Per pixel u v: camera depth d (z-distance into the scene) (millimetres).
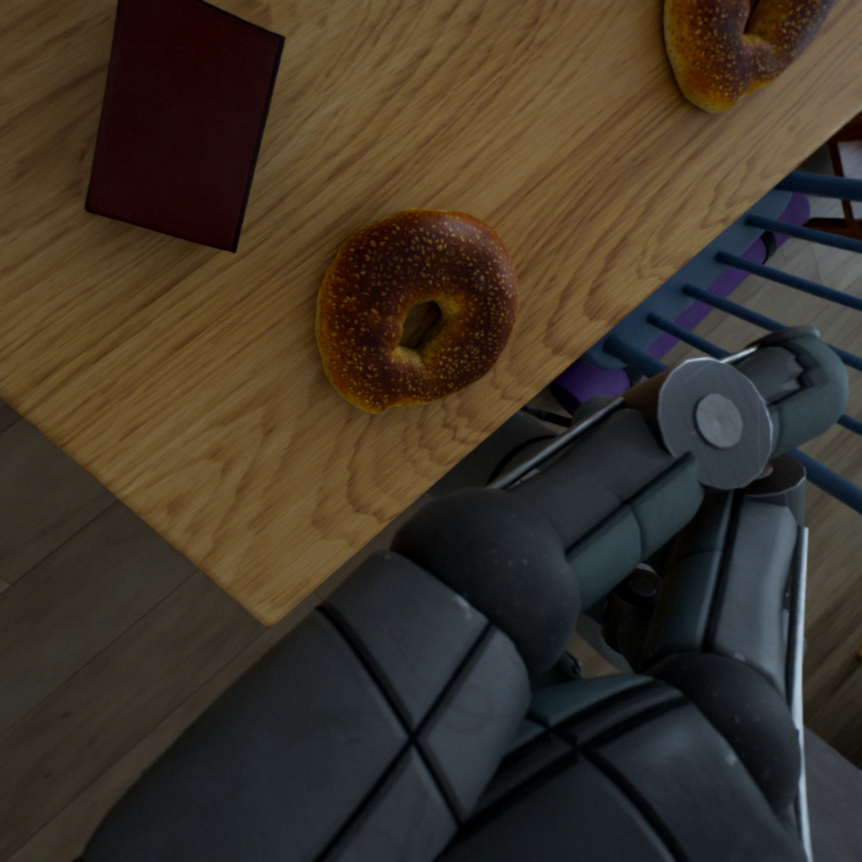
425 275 301
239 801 62
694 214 393
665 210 384
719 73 345
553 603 81
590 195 360
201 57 222
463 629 74
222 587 339
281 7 272
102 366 284
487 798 67
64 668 1080
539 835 64
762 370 109
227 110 229
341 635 74
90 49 251
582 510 89
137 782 72
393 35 294
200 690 1196
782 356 110
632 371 1251
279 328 310
